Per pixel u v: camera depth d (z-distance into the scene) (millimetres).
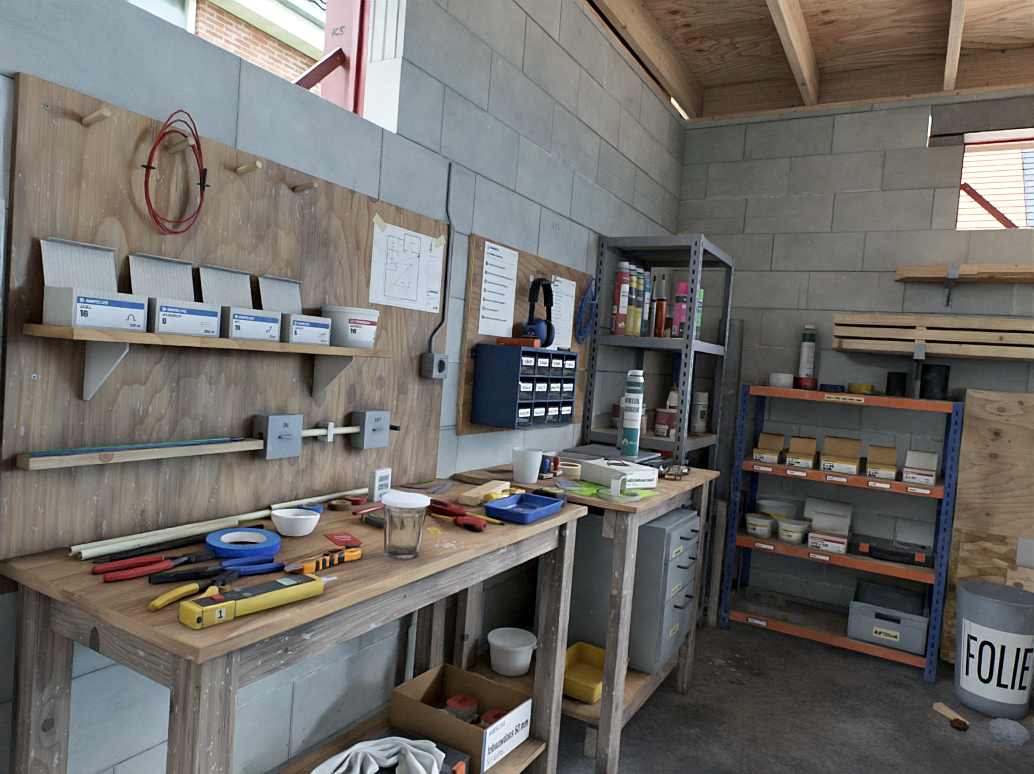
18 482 1102
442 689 1981
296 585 1004
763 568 3690
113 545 1153
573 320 2821
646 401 3741
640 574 2310
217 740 894
